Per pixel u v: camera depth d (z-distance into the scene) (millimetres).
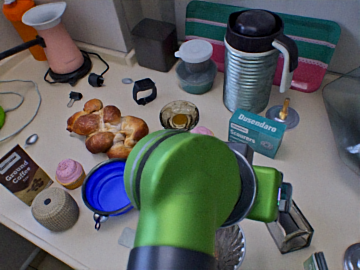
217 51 804
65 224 537
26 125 751
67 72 837
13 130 751
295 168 601
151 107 757
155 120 726
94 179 593
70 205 536
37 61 945
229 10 718
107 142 619
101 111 697
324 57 676
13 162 534
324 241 503
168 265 124
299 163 608
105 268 509
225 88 685
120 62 880
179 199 143
